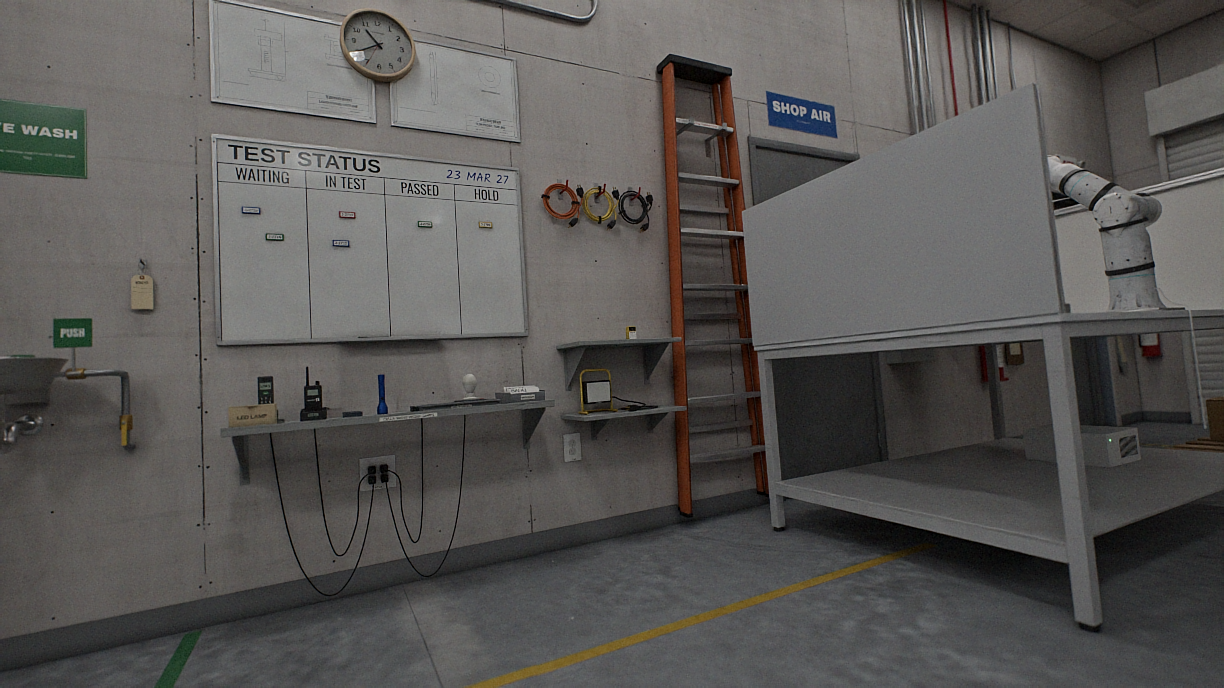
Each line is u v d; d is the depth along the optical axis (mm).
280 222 2187
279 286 2167
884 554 2253
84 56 1967
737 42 3378
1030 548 1672
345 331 2259
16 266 1841
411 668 1597
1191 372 4963
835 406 3494
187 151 2080
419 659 1647
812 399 3411
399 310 2359
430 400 2397
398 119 2432
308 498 2162
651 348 2838
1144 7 4680
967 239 1793
